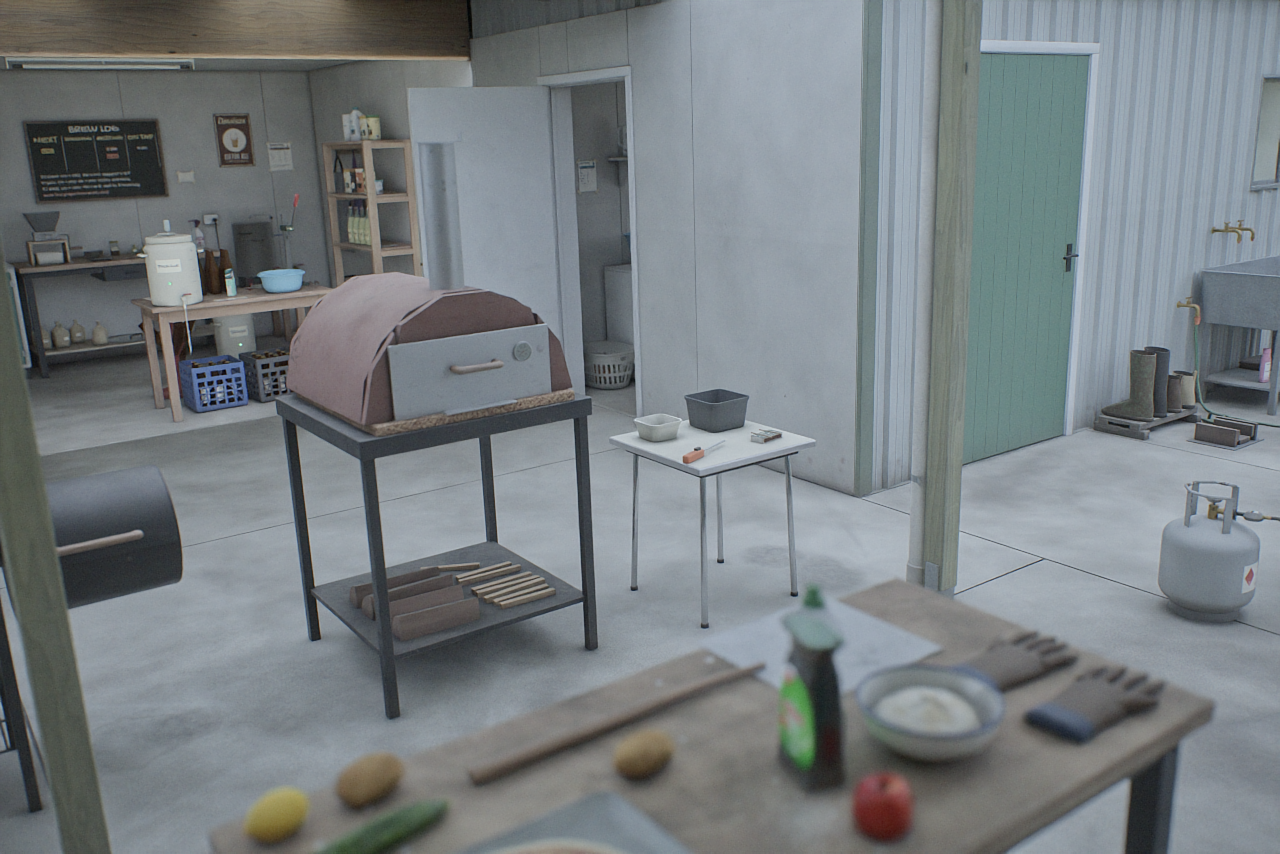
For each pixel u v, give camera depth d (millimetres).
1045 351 5947
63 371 9069
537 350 3487
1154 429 6259
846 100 4908
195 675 3738
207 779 3118
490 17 7367
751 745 1564
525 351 3453
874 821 1326
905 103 4996
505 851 1329
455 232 3344
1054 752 1519
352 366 3310
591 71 6451
